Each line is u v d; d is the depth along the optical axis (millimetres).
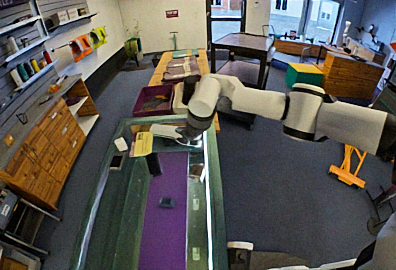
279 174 1624
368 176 1410
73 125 1824
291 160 1730
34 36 1326
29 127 1144
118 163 625
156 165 602
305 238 1134
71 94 2137
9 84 1118
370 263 152
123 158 646
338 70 2232
